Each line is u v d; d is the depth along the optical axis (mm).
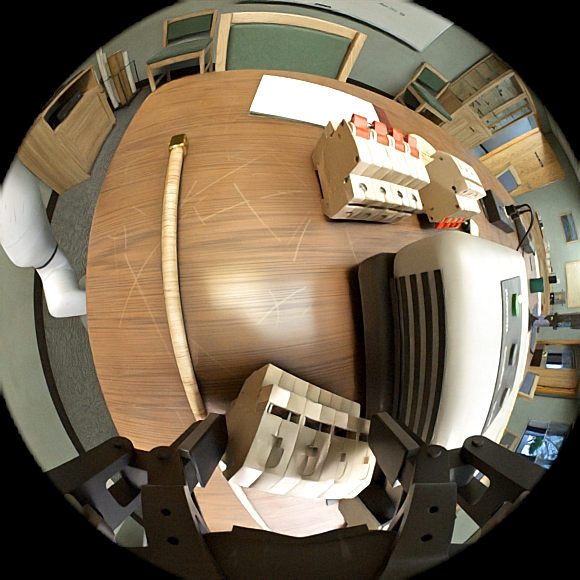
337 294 155
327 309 151
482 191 125
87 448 423
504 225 266
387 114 211
